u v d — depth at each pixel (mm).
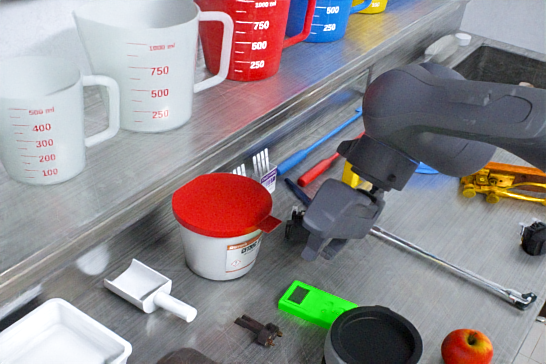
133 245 1037
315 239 842
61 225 580
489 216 1211
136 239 1037
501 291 1024
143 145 697
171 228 1110
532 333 2088
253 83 836
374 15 1070
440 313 997
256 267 1055
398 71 719
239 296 999
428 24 1078
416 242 1134
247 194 1002
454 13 1881
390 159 827
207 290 1005
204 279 1024
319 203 800
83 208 602
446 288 1044
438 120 656
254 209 972
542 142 575
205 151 677
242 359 900
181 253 1071
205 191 1001
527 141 583
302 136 1386
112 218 596
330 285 1032
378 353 843
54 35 754
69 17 761
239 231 932
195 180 1023
